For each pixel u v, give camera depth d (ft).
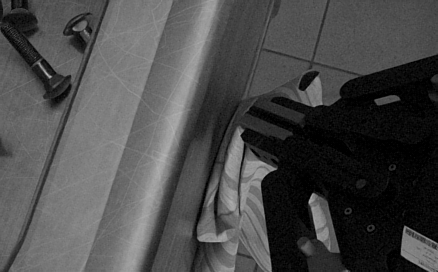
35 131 1.648
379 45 3.764
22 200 1.607
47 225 0.727
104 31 0.780
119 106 0.758
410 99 1.071
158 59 0.770
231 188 1.334
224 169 1.315
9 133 1.647
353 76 3.721
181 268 1.360
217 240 1.386
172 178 0.738
